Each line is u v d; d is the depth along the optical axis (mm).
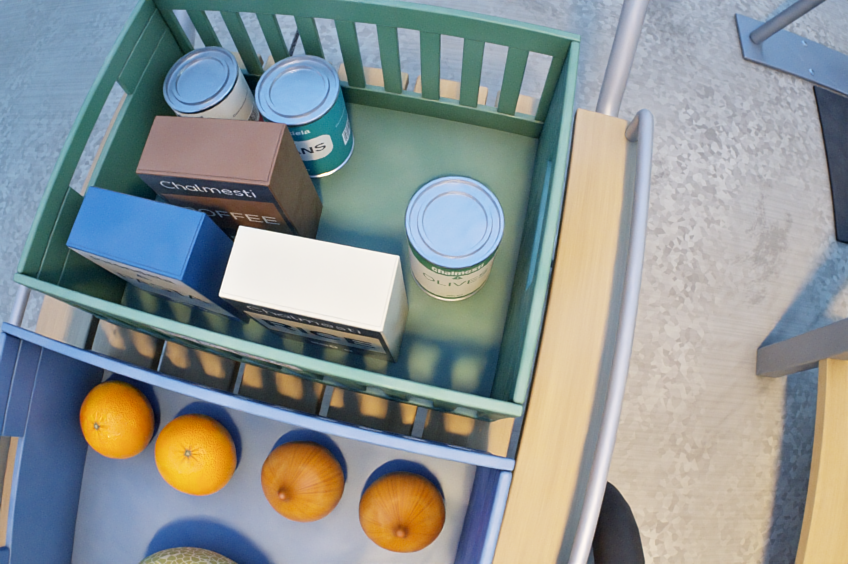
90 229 399
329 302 380
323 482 455
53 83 1102
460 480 504
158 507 501
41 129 1069
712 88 1044
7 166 1050
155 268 389
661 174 994
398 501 444
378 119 599
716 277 941
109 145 475
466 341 537
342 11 454
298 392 537
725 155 1003
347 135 555
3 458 548
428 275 486
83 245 396
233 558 488
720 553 815
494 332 538
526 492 507
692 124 1021
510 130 587
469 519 455
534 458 515
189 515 499
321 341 496
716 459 859
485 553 329
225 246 449
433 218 456
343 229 568
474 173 580
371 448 514
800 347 756
